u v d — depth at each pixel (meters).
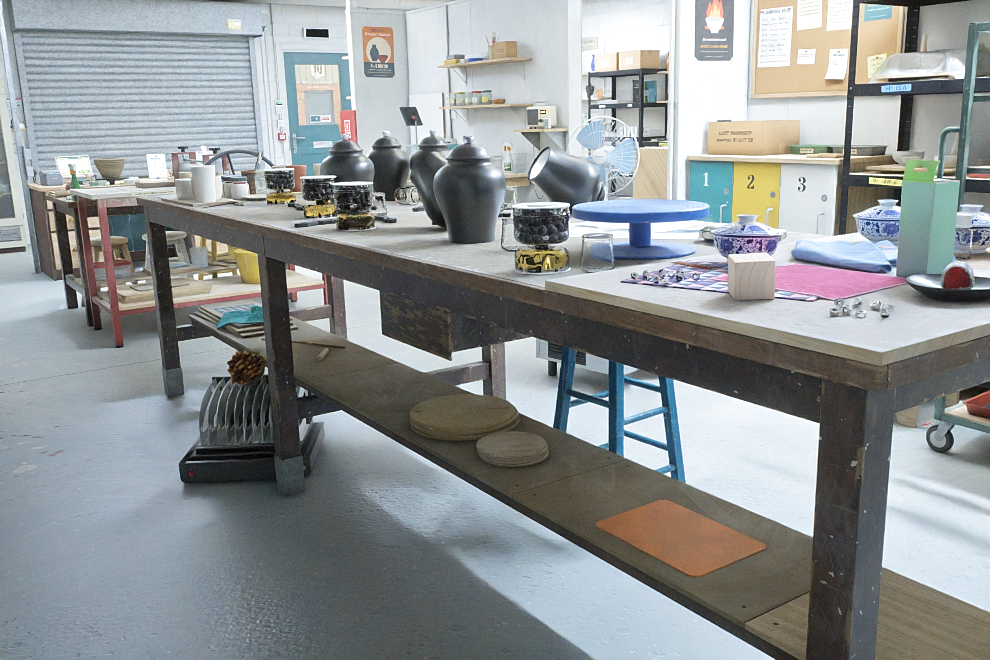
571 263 1.902
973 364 1.330
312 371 3.201
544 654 2.103
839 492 1.190
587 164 2.752
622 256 1.931
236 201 3.467
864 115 4.473
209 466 3.146
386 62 7.930
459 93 7.166
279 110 11.028
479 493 3.013
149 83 10.114
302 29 11.026
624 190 10.991
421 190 2.519
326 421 3.778
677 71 4.734
